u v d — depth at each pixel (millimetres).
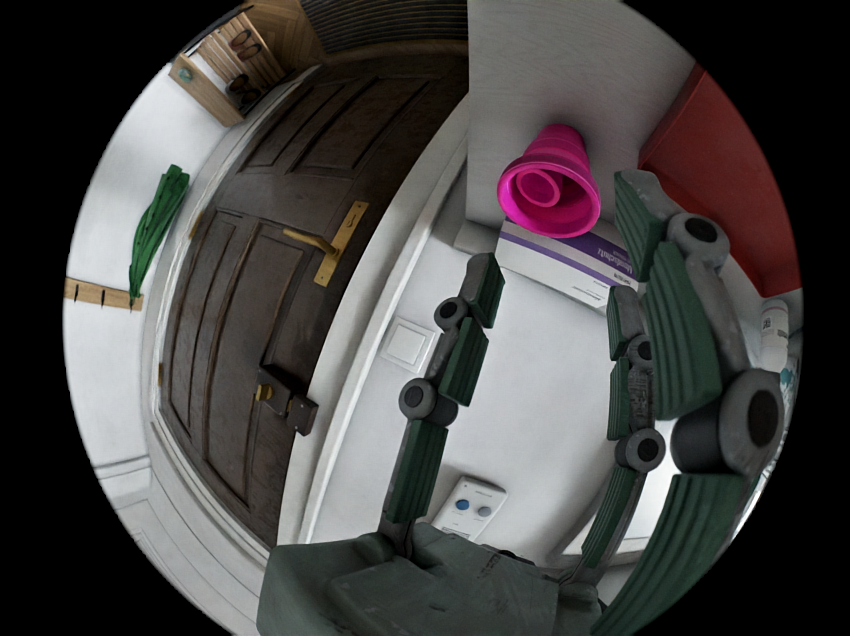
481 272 87
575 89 85
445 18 302
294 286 440
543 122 132
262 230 477
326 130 498
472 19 56
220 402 435
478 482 329
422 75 476
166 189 432
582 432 326
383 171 429
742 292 99
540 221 178
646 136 83
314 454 364
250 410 420
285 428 395
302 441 370
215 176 544
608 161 131
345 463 372
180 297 509
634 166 116
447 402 74
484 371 362
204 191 534
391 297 365
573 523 298
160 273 580
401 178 420
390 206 396
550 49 62
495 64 93
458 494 318
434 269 389
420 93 474
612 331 74
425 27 358
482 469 342
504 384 355
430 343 372
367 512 355
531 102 117
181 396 471
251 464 401
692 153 59
